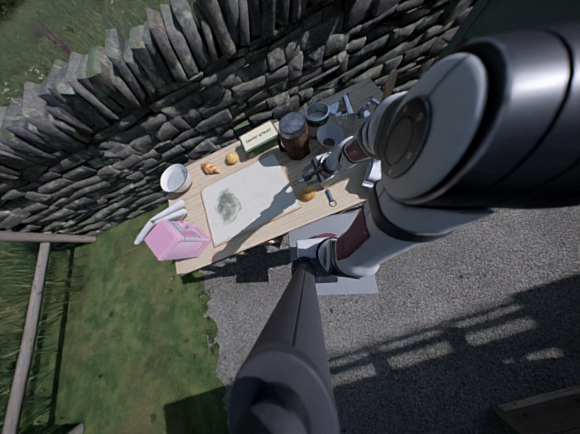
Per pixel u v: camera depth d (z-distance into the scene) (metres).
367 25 0.975
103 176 1.272
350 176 0.614
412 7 0.970
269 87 1.106
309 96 1.245
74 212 1.486
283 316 0.102
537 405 0.796
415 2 0.953
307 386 0.062
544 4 0.497
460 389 0.897
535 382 0.845
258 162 0.707
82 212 1.527
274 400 0.056
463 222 0.079
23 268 1.837
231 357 1.201
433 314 1.014
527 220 1.043
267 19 0.785
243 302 1.296
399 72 1.322
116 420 1.252
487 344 0.923
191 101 1.030
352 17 0.916
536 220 1.033
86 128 0.947
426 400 0.914
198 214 0.723
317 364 0.069
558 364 0.845
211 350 1.232
